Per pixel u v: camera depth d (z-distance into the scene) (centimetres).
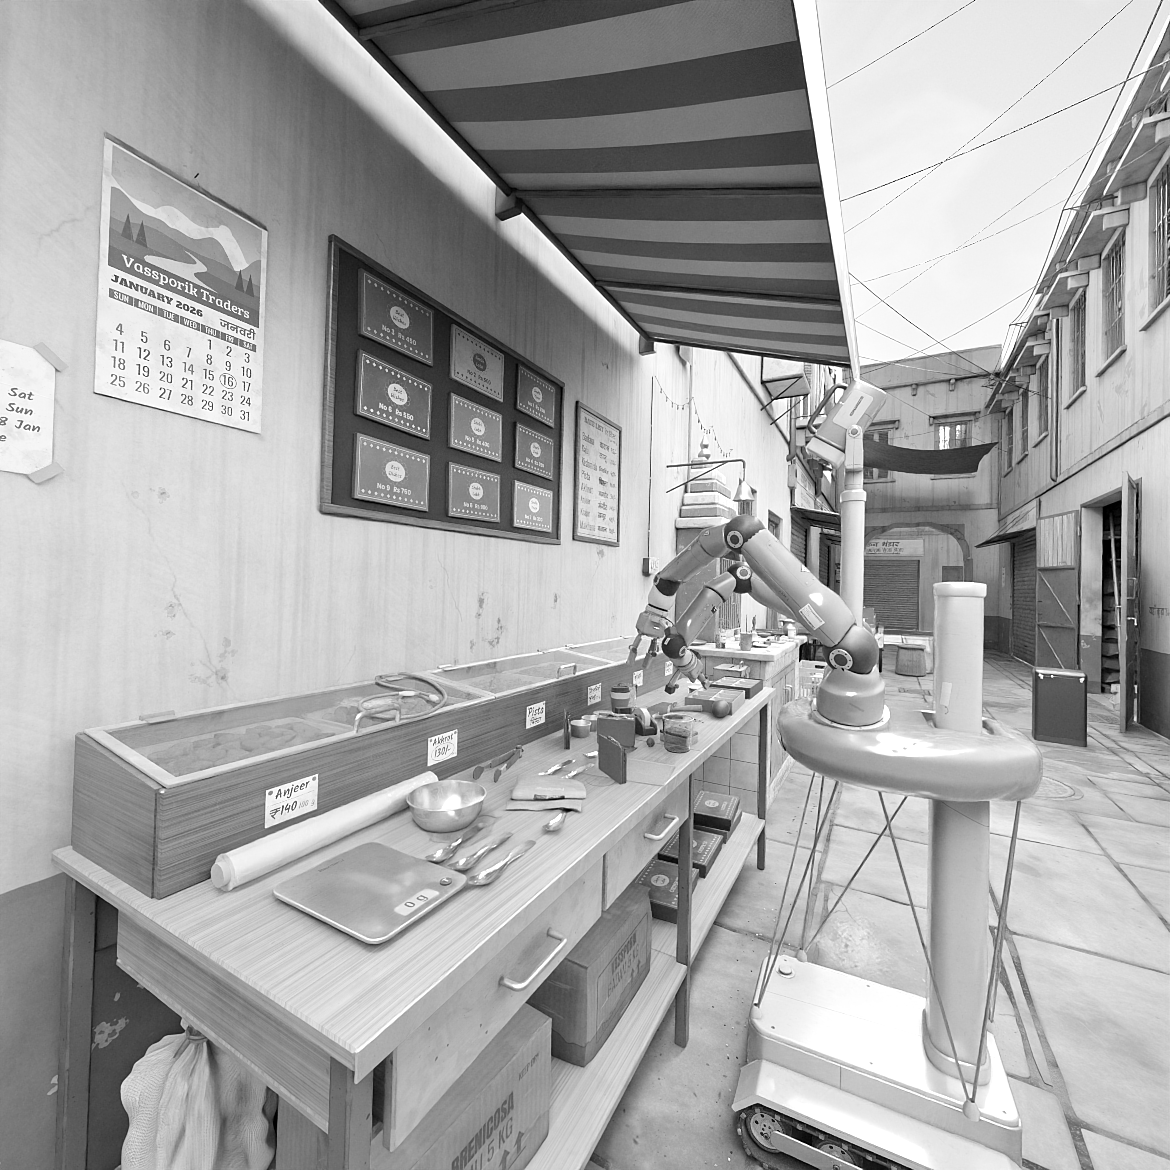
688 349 351.7
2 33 82.8
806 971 145.7
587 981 114.1
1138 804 327.2
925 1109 111.4
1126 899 224.0
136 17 97.4
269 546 119.7
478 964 66.2
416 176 155.0
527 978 74.3
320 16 128.5
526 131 147.9
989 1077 114.0
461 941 67.3
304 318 126.0
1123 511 487.0
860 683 111.4
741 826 232.7
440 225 163.5
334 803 97.5
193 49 105.3
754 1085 119.5
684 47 107.4
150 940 80.9
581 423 237.9
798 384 574.5
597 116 132.8
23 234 85.1
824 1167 112.1
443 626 166.9
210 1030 72.9
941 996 117.3
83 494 91.9
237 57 112.4
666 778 124.6
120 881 78.5
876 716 113.1
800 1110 113.4
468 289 174.7
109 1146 96.3
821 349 234.5
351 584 138.1
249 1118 91.8
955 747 104.4
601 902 100.8
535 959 81.8
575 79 123.5
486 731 134.3
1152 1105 133.4
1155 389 515.1
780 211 149.9
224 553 111.6
